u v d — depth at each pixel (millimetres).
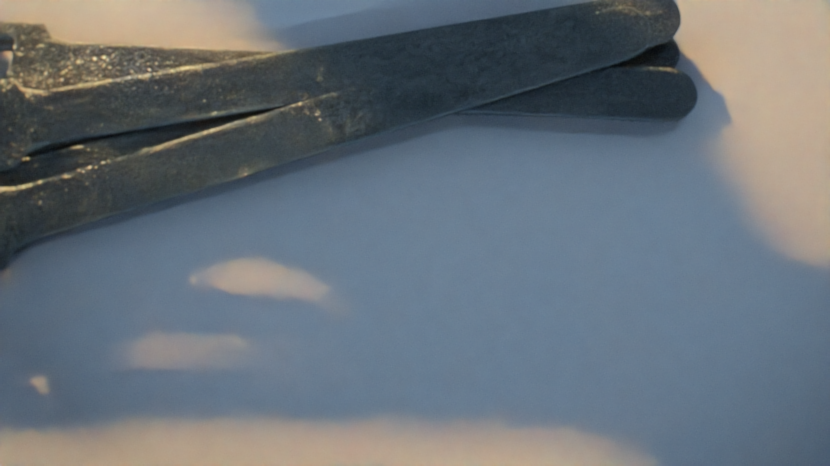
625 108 449
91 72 466
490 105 453
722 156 452
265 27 474
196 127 461
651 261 442
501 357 434
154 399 435
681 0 471
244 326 441
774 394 427
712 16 468
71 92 462
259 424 431
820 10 467
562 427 427
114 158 458
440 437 427
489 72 454
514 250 445
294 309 442
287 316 442
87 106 460
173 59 466
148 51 468
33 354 441
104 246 452
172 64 465
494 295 441
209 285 446
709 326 435
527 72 453
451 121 460
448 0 474
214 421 432
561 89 453
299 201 454
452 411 430
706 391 428
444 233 448
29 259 451
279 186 456
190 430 431
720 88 460
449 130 459
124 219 454
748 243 443
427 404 431
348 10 475
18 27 474
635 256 443
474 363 434
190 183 449
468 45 457
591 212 448
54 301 446
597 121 458
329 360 436
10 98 463
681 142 454
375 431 429
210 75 460
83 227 454
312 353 437
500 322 438
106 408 434
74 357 440
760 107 457
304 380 435
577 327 436
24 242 448
